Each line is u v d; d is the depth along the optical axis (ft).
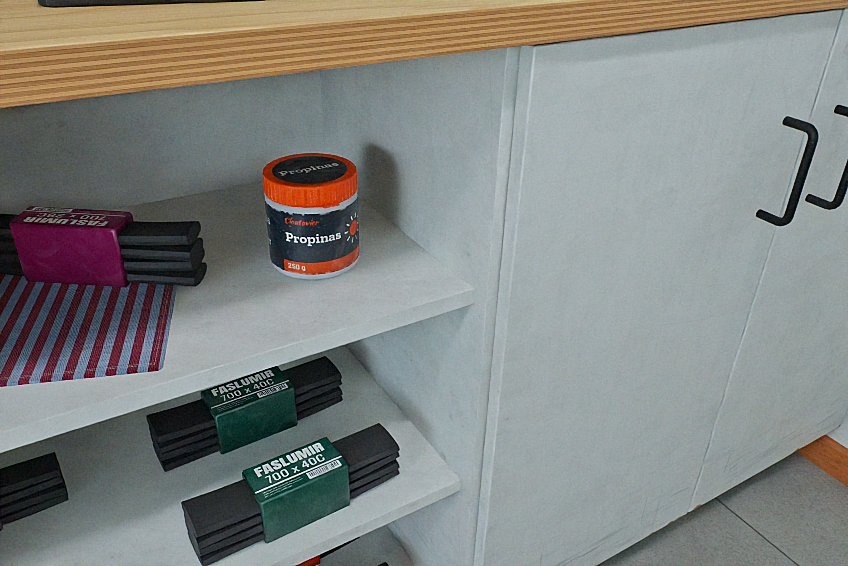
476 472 2.637
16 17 1.404
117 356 1.914
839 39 2.476
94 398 1.778
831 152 2.793
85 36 1.276
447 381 2.611
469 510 2.729
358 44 1.507
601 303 2.452
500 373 2.346
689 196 2.436
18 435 1.693
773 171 2.638
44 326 2.025
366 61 1.534
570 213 2.159
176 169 2.777
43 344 1.952
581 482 2.949
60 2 1.492
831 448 4.407
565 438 2.728
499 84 1.906
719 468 3.630
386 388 3.138
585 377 2.609
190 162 2.793
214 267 2.355
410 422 2.990
